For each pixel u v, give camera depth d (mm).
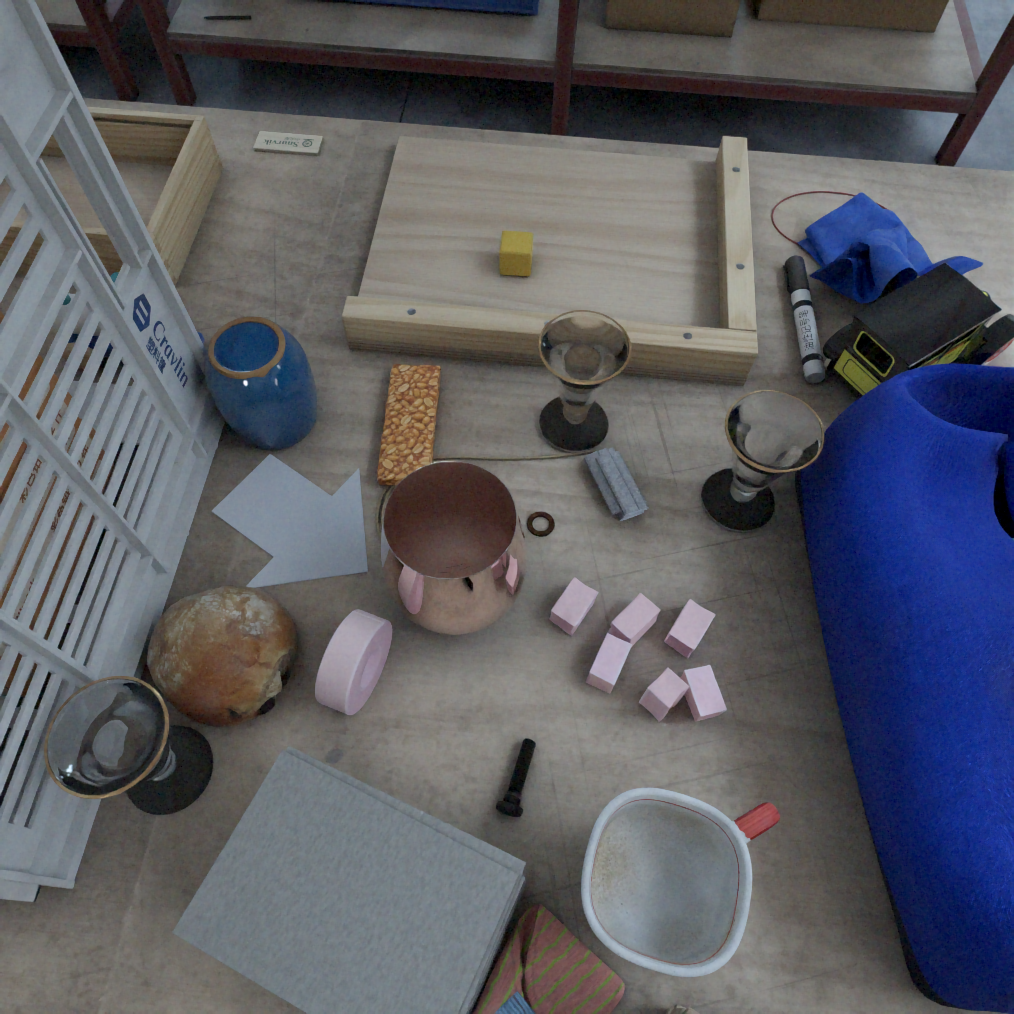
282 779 487
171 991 503
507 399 720
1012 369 593
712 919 479
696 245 792
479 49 1876
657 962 431
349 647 539
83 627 602
